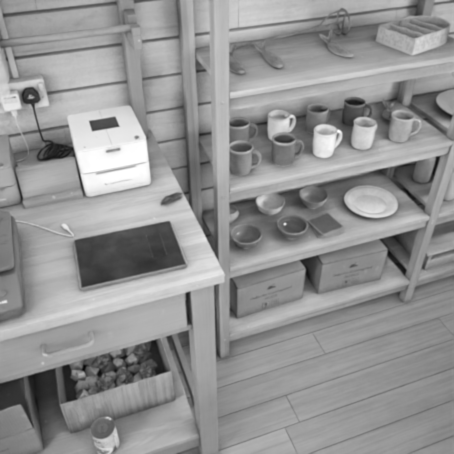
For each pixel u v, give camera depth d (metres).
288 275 2.080
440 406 1.968
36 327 1.142
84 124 1.500
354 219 2.043
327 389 2.026
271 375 2.076
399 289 2.306
